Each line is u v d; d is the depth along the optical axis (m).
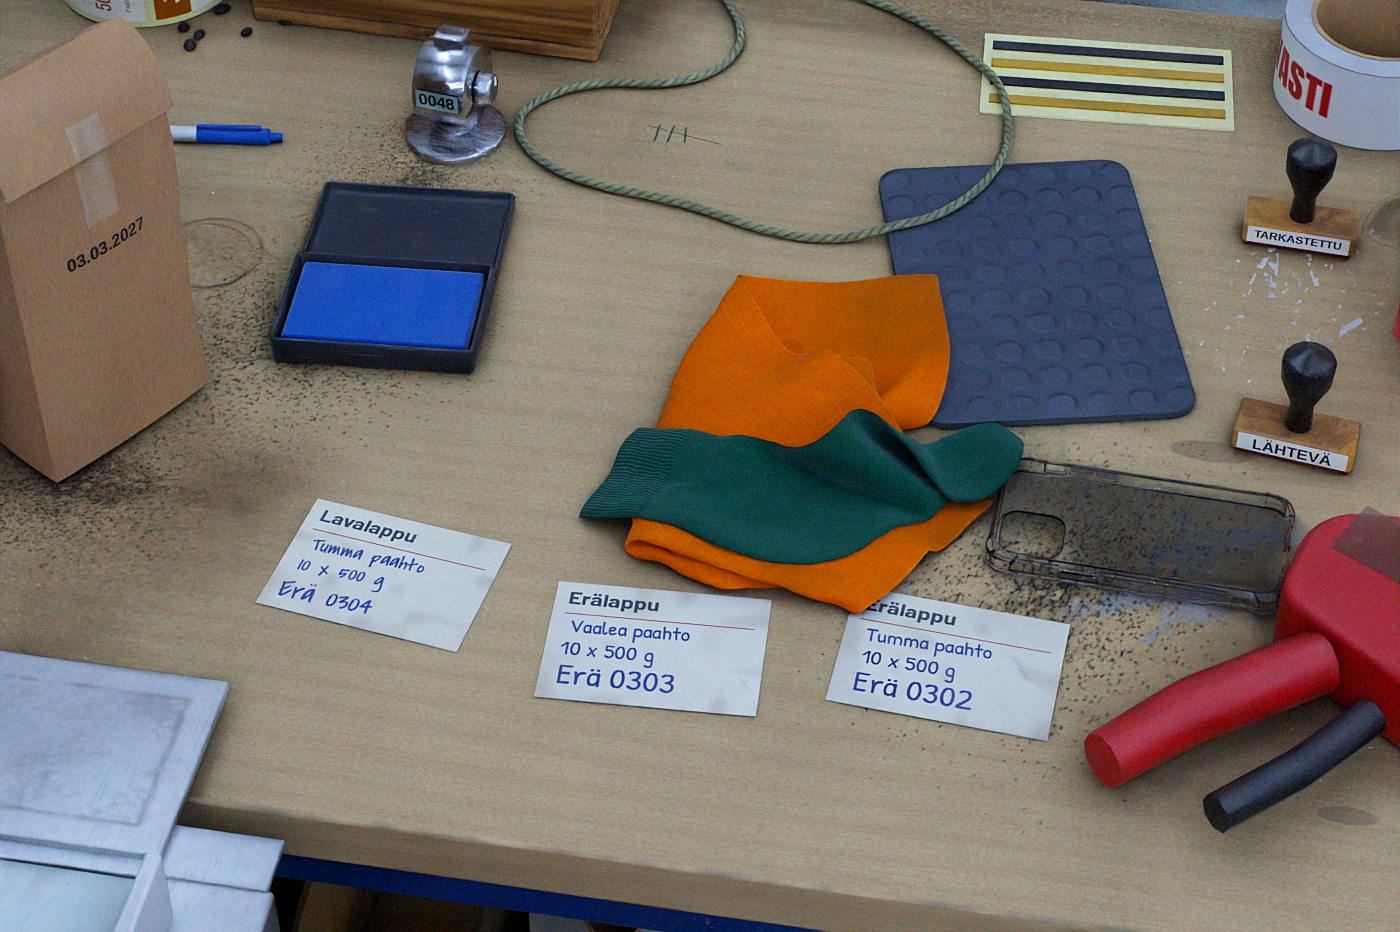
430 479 1.383
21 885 1.176
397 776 1.240
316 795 1.232
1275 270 1.503
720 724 1.263
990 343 1.451
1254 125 1.601
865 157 1.579
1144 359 1.441
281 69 1.644
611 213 1.541
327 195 1.546
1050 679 1.282
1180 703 1.225
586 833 1.216
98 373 1.355
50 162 1.267
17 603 1.320
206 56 1.654
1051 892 1.192
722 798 1.231
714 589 1.326
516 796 1.232
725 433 1.380
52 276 1.304
